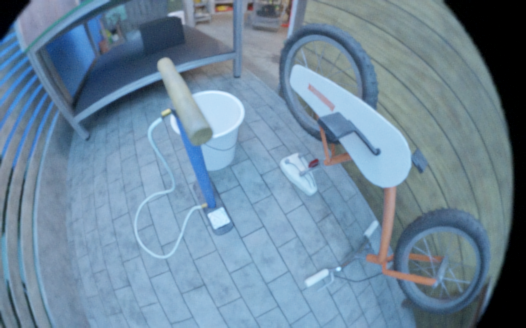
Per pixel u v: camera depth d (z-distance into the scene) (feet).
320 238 2.197
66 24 0.749
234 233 2.227
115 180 2.523
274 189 2.509
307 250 2.129
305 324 1.675
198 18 6.706
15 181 0.973
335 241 2.171
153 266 1.989
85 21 2.274
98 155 2.759
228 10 8.841
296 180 2.441
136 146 2.831
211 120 2.616
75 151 2.831
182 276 1.960
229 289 1.912
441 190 1.020
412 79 0.921
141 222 2.243
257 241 2.186
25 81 0.916
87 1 0.661
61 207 2.116
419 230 0.852
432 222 0.710
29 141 1.371
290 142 2.902
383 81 1.315
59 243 1.734
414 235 0.917
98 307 1.595
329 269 1.914
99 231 2.131
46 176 1.839
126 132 2.997
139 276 1.910
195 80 3.751
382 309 1.611
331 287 1.886
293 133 2.999
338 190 2.521
